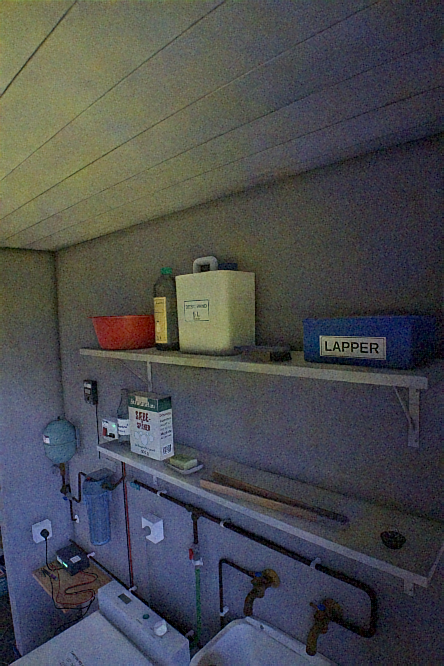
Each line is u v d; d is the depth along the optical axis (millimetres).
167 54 481
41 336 1866
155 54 483
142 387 1465
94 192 1028
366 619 899
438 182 732
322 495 922
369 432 867
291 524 800
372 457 866
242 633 1145
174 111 627
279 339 1019
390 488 842
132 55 480
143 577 1572
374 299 838
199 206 1186
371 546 708
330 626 969
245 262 1078
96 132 687
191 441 1293
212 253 1162
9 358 1753
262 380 1068
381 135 734
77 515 1961
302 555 1016
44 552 1882
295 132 718
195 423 1272
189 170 898
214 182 989
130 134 702
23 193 1003
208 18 420
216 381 1191
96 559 1857
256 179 976
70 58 478
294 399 1000
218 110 629
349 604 928
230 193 1087
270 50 480
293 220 962
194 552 1261
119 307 1533
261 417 1080
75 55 473
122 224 1408
